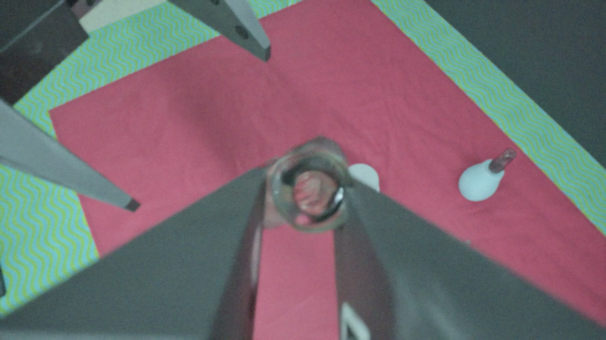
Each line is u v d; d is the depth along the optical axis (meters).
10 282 0.528
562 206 0.593
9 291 0.522
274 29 0.765
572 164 0.629
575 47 0.569
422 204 0.592
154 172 0.612
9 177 0.606
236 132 0.649
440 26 0.777
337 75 0.711
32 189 0.596
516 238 0.568
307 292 0.528
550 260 0.552
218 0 0.163
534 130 0.660
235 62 0.723
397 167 0.622
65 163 0.130
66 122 0.656
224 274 0.050
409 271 0.054
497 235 0.570
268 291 0.528
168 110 0.669
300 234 0.567
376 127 0.658
